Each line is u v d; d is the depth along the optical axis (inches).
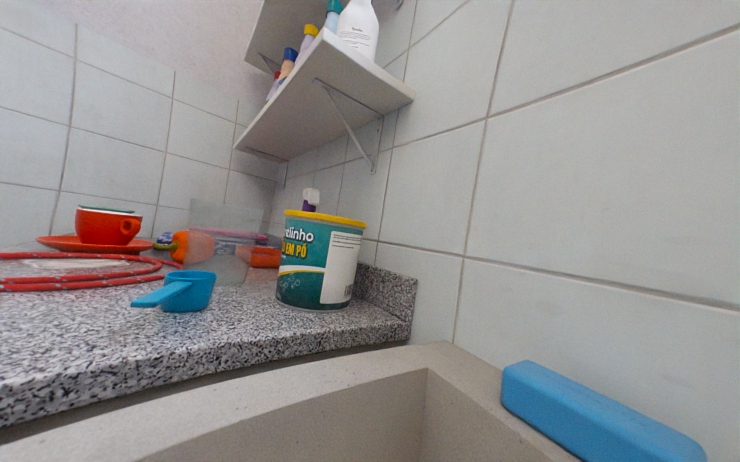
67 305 12.83
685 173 9.20
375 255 20.91
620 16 11.19
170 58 39.64
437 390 10.59
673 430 8.13
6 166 33.21
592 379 10.07
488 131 14.41
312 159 35.23
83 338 10.12
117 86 36.96
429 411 10.80
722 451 8.40
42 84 34.16
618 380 9.64
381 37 24.84
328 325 13.66
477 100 15.29
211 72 42.24
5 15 33.18
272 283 20.92
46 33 34.34
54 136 34.59
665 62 10.04
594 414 7.78
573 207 10.99
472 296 13.75
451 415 10.03
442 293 15.25
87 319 11.57
